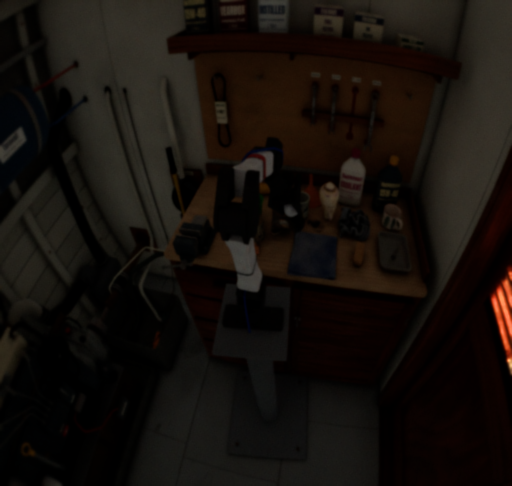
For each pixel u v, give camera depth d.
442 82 1.017
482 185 0.747
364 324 1.224
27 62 0.933
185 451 1.387
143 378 1.597
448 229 0.975
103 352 1.369
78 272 1.604
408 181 1.324
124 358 1.602
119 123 1.334
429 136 1.176
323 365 1.527
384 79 1.047
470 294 0.862
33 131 0.873
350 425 1.533
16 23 0.776
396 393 1.442
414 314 1.248
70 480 0.946
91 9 0.936
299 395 1.632
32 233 1.202
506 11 0.556
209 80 1.144
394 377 1.381
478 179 0.772
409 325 1.297
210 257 1.099
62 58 1.087
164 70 1.139
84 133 1.390
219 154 1.383
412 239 1.203
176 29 1.017
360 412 1.581
